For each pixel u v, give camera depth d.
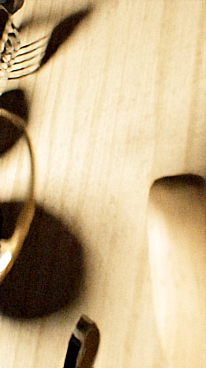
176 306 0.076
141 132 0.131
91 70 0.166
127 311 0.115
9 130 0.217
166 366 0.099
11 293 0.169
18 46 0.230
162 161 0.119
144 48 0.141
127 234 0.123
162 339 0.080
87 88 0.165
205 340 0.071
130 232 0.122
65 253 0.146
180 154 0.115
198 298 0.073
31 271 0.161
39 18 0.226
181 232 0.080
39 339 0.144
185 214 0.081
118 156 0.137
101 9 0.173
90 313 0.127
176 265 0.078
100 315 0.123
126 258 0.121
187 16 0.128
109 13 0.167
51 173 0.169
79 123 0.162
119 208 0.129
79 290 0.134
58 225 0.155
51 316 0.142
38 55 0.214
